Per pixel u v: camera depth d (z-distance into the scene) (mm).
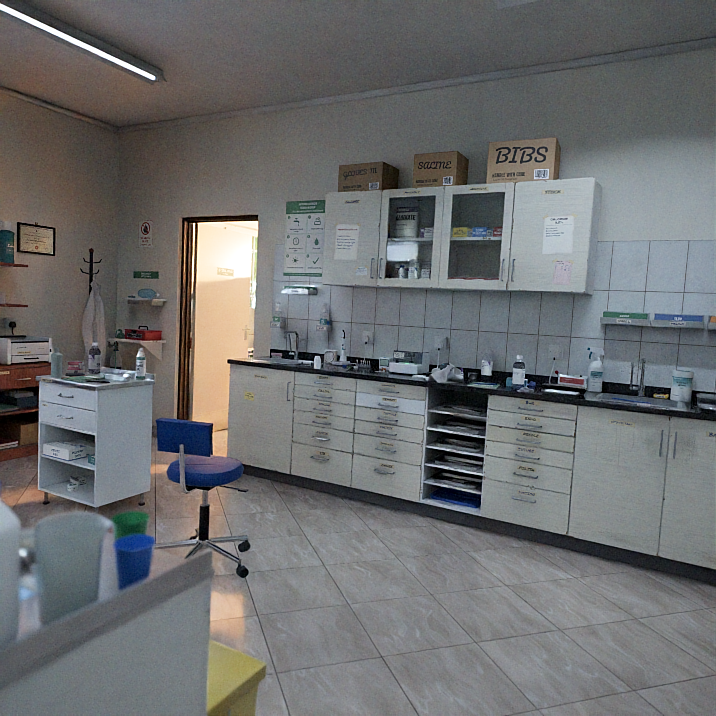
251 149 4931
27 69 4301
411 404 3759
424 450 3749
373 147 4382
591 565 3198
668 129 3452
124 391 3534
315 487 4229
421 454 3741
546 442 3361
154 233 5526
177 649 1081
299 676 2115
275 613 2533
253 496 4036
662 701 2089
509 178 3637
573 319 3745
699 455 2997
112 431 3483
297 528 3501
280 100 4652
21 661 818
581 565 3191
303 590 2748
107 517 3526
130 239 5686
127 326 5762
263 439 4352
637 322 3444
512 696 2068
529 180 3588
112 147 5637
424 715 1947
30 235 5009
